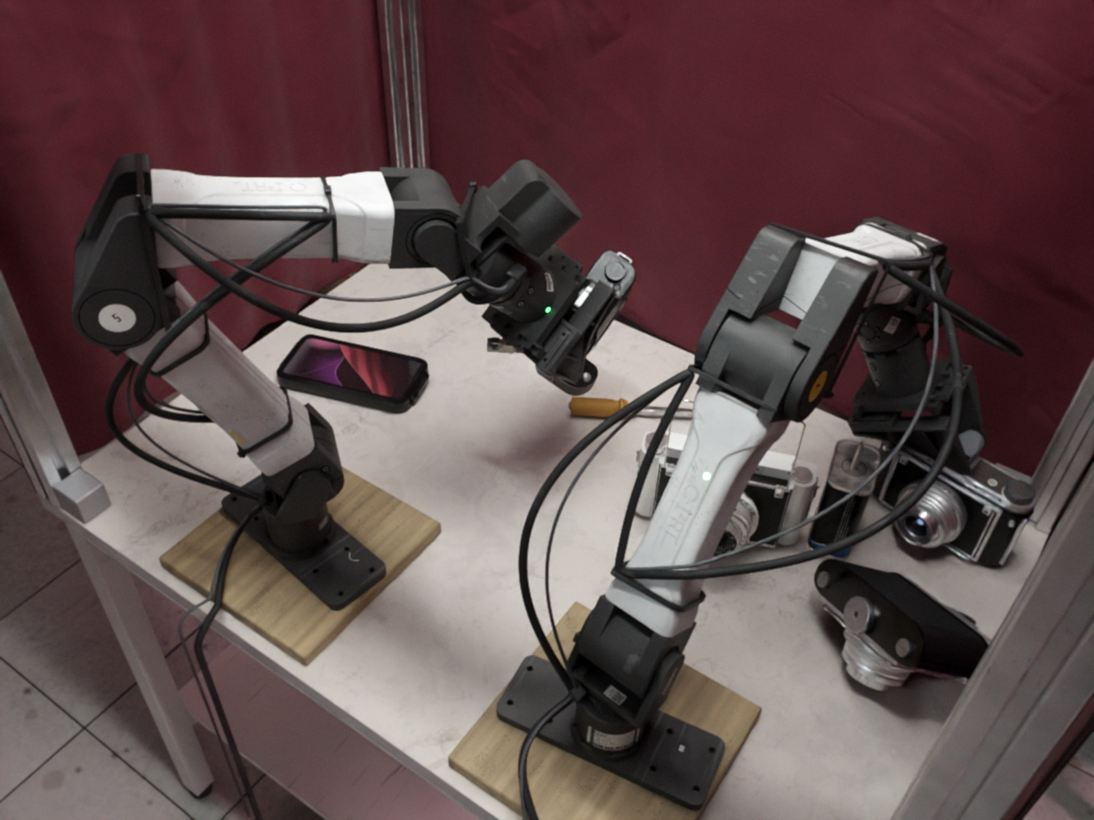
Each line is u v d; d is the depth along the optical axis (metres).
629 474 1.172
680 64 1.115
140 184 0.743
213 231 0.773
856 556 1.092
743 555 1.089
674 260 1.269
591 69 1.180
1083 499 0.368
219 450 1.182
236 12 1.090
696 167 1.173
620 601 0.822
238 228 0.779
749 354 0.753
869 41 0.985
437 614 1.023
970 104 0.962
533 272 0.918
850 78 1.015
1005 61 0.921
